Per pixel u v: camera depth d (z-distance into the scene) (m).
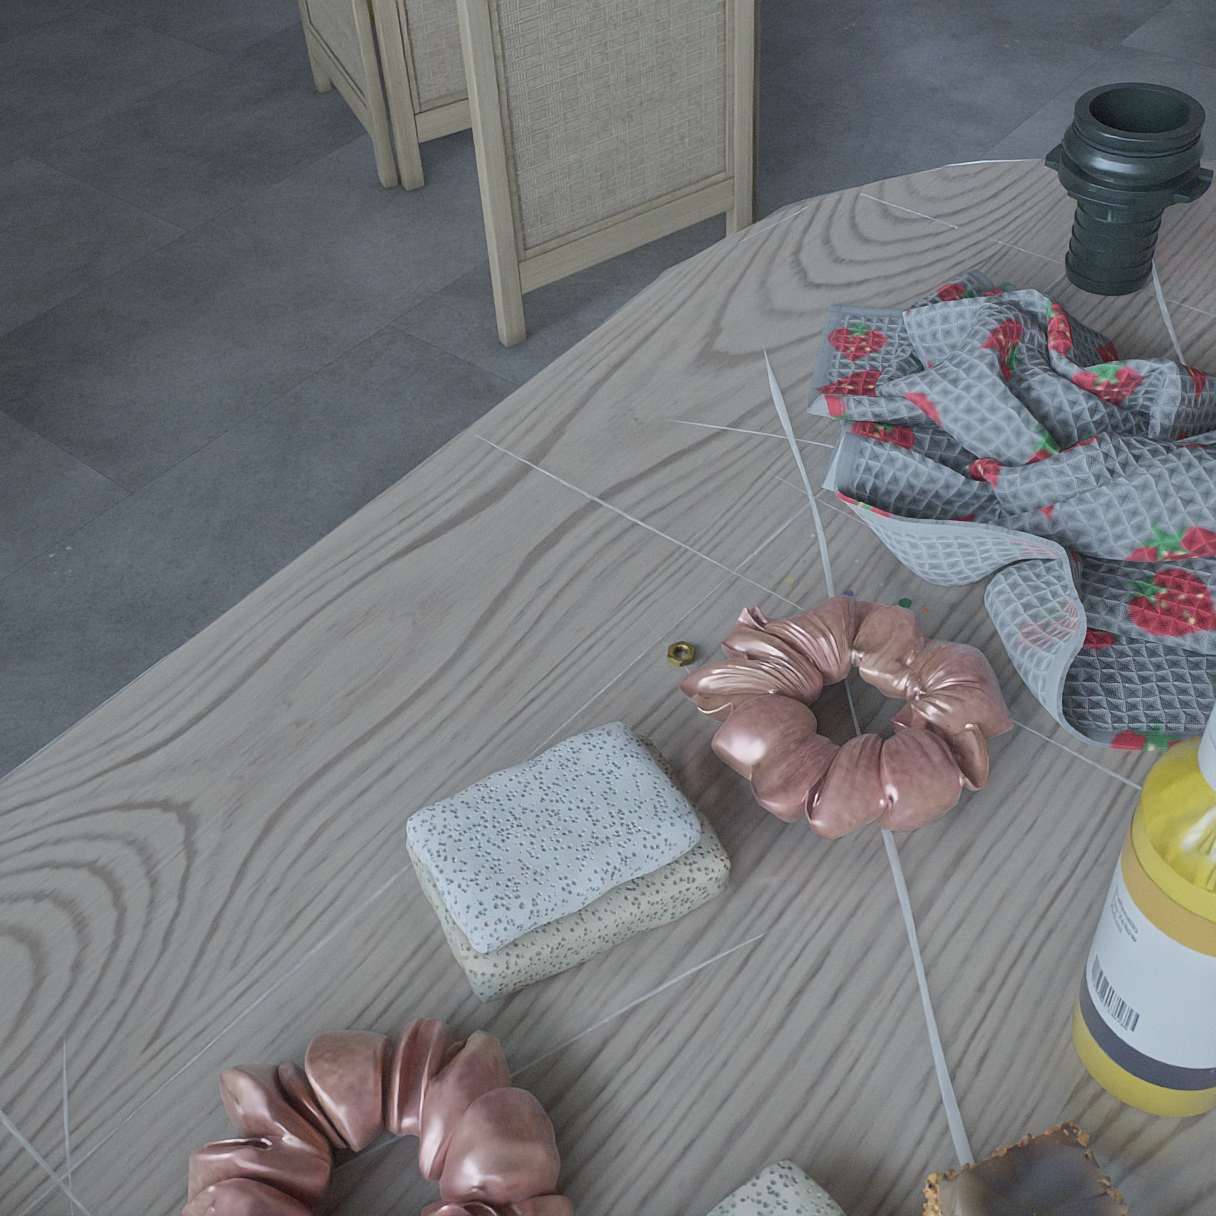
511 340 2.084
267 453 1.950
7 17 3.082
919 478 0.638
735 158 2.128
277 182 2.487
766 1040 0.487
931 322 0.704
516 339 2.088
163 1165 0.469
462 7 1.757
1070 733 0.572
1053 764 0.561
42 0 3.137
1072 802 0.548
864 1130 0.463
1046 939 0.507
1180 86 2.522
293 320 2.177
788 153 2.443
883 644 0.578
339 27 2.412
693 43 1.979
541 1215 0.436
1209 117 2.437
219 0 3.073
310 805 0.571
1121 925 0.421
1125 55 2.619
